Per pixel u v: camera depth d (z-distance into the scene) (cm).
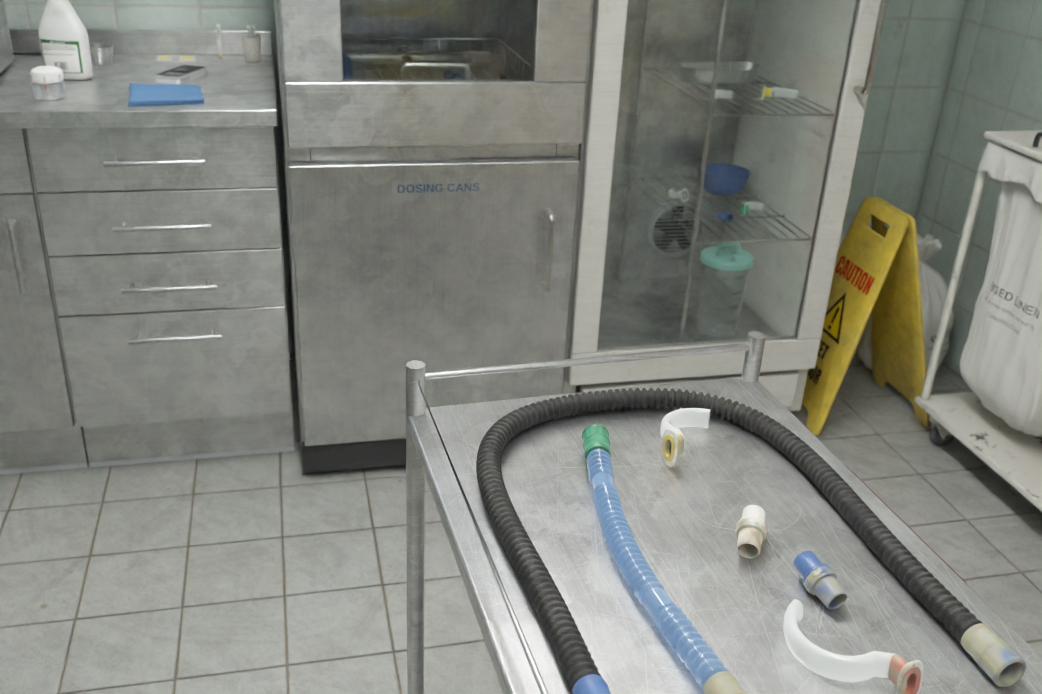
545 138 221.9
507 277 235.5
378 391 241.0
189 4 256.1
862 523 96.3
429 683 190.8
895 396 303.4
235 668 191.8
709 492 102.8
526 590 86.7
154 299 227.9
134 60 250.2
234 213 223.4
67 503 235.8
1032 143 233.1
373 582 215.9
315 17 200.0
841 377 273.7
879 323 296.5
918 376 283.0
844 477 106.5
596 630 83.8
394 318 233.6
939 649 83.7
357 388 239.4
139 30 254.7
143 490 241.8
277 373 242.9
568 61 215.5
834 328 280.0
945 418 266.2
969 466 269.7
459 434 110.5
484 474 99.9
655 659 81.1
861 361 323.7
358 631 202.3
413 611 126.0
